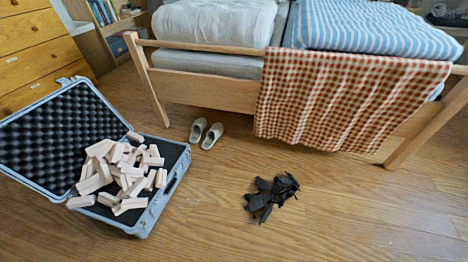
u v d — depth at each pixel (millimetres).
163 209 993
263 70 917
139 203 819
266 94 991
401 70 752
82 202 831
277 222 936
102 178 894
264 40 949
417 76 759
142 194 895
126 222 802
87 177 906
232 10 957
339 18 1041
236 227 922
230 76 1077
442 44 779
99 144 914
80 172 922
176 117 1549
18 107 1362
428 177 1109
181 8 1020
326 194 1040
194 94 1145
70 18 1963
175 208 996
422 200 1008
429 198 1016
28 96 1406
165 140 1142
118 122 1123
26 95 1394
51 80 1530
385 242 866
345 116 959
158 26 1017
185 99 1195
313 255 833
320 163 1193
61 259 835
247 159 1224
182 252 848
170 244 872
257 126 1165
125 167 886
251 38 938
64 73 1614
